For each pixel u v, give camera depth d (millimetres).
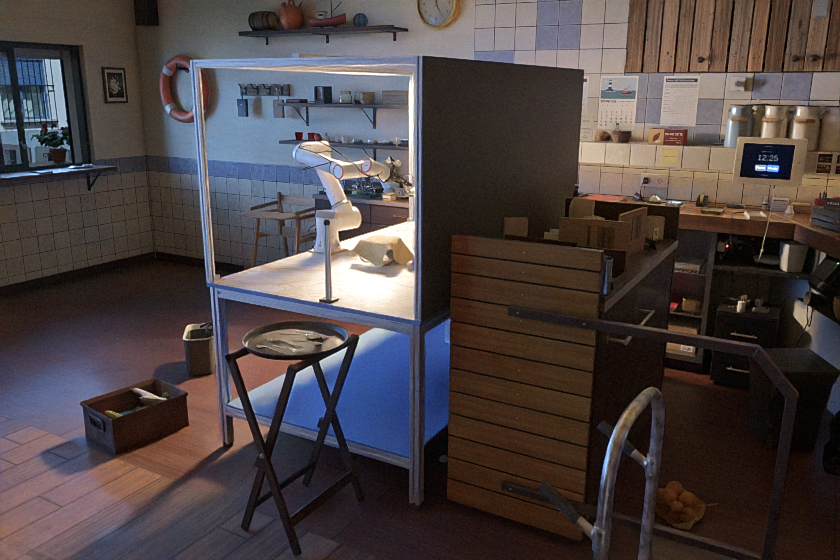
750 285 4554
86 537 2795
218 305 3306
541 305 2621
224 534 2820
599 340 2582
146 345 4878
